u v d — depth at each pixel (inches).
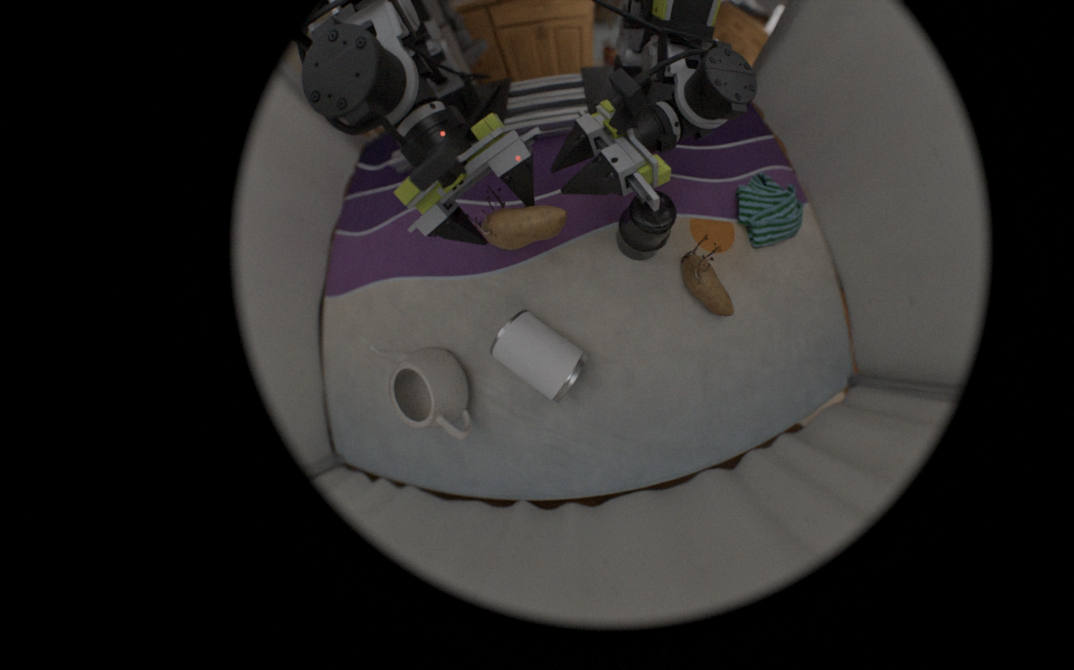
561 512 8.03
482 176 8.05
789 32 12.38
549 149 16.24
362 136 15.21
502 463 9.30
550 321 12.40
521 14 37.44
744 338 12.59
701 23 6.85
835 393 11.18
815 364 12.00
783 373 11.84
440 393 8.09
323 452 5.85
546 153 16.10
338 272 11.81
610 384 11.46
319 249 11.28
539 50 48.79
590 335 12.30
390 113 4.28
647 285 13.40
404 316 11.58
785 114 16.89
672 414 10.99
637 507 7.91
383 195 14.33
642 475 9.62
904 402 6.20
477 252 13.38
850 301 13.22
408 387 9.23
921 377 6.01
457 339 11.56
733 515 5.79
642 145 8.25
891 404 7.00
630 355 12.05
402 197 6.62
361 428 8.25
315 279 10.42
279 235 7.17
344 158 13.82
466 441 9.50
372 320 11.13
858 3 5.44
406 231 13.47
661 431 10.63
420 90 5.21
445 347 11.31
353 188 14.43
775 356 12.22
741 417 10.90
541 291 12.91
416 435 9.06
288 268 7.81
